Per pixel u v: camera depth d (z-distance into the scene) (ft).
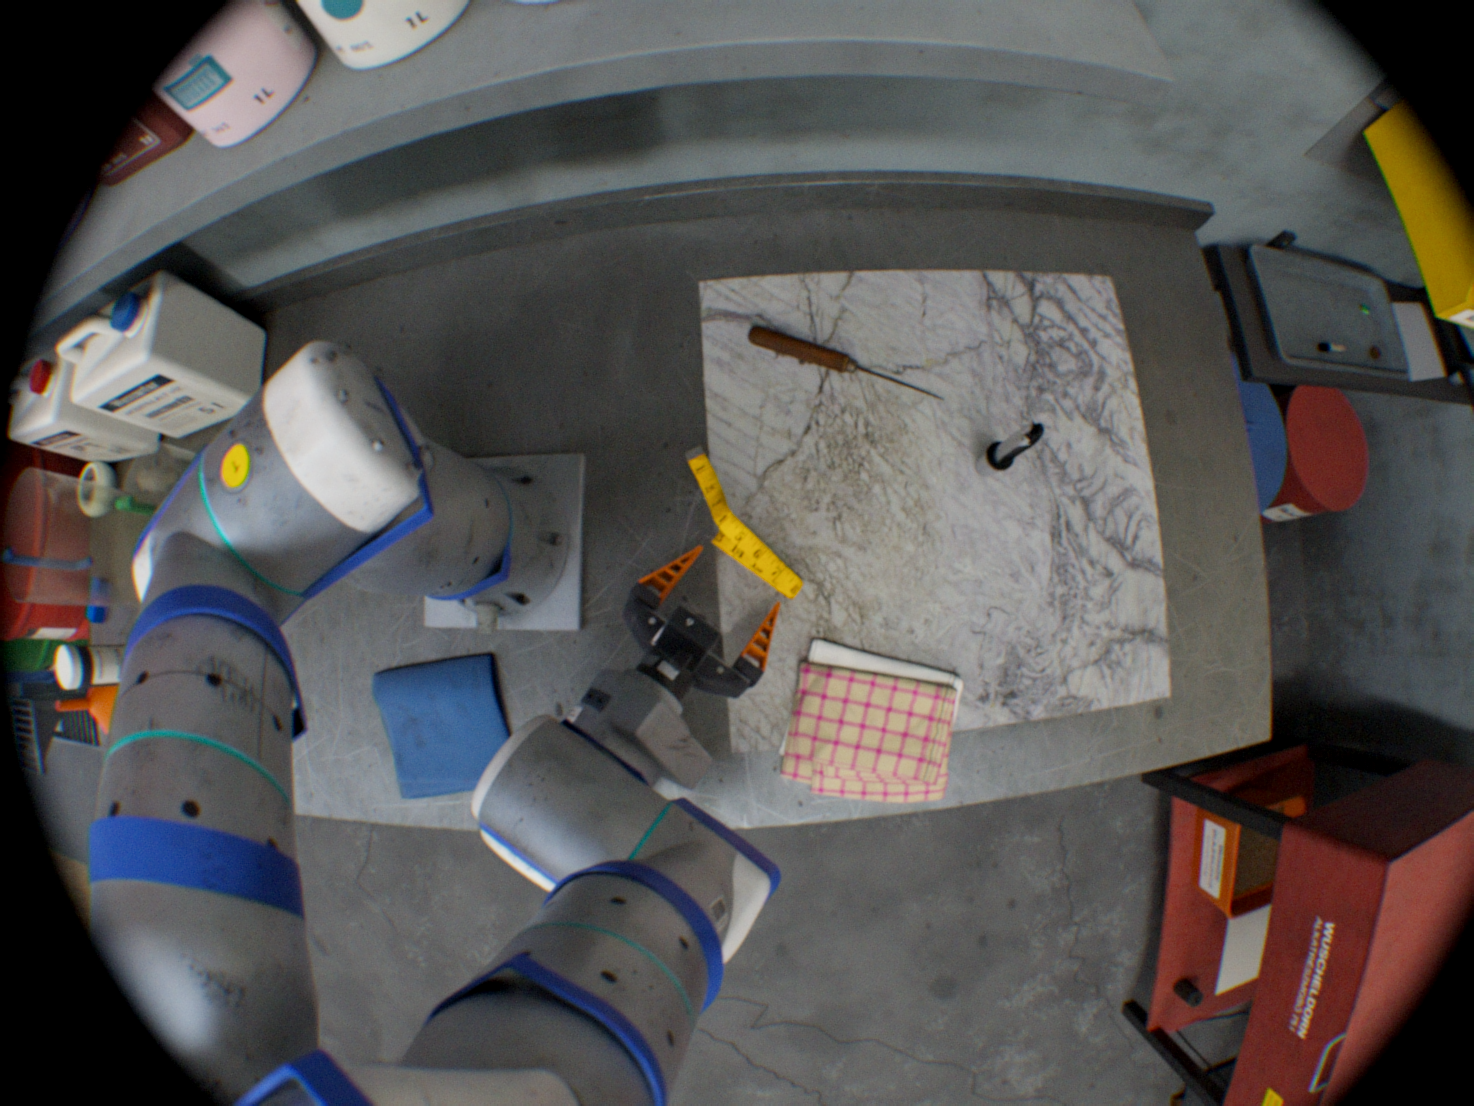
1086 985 5.088
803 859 5.200
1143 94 0.917
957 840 5.207
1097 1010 5.063
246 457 0.976
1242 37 1.280
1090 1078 4.995
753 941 5.145
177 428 2.313
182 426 2.315
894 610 2.390
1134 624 2.385
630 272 2.486
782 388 2.446
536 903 5.162
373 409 1.169
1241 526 2.417
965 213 2.507
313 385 0.993
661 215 2.445
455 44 0.860
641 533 2.414
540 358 2.462
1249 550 2.410
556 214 2.322
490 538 1.815
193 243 1.814
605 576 2.404
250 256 2.075
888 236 2.497
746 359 2.454
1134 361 2.464
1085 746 2.358
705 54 0.874
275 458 0.983
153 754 0.587
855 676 2.282
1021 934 5.138
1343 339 2.585
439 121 0.911
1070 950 5.120
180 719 0.651
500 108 0.921
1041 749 2.358
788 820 2.343
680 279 2.483
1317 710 5.111
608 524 2.416
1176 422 2.447
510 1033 0.632
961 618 2.388
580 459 2.387
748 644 2.190
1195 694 2.370
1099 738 2.360
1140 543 2.407
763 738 2.359
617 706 1.888
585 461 2.422
